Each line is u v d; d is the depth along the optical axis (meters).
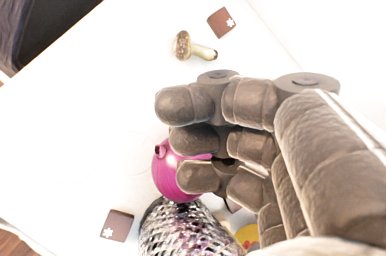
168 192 0.213
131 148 0.261
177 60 0.276
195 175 0.088
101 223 0.252
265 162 0.076
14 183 0.228
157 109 0.069
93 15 0.248
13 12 0.233
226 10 0.283
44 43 0.321
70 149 0.242
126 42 0.258
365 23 0.226
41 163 0.234
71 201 0.243
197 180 0.088
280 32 0.304
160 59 0.270
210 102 0.069
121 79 0.257
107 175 0.253
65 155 0.241
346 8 0.227
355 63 0.265
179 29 0.276
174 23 0.274
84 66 0.246
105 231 0.243
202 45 0.285
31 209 0.232
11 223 0.228
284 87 0.056
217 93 0.068
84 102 0.246
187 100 0.067
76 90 0.244
